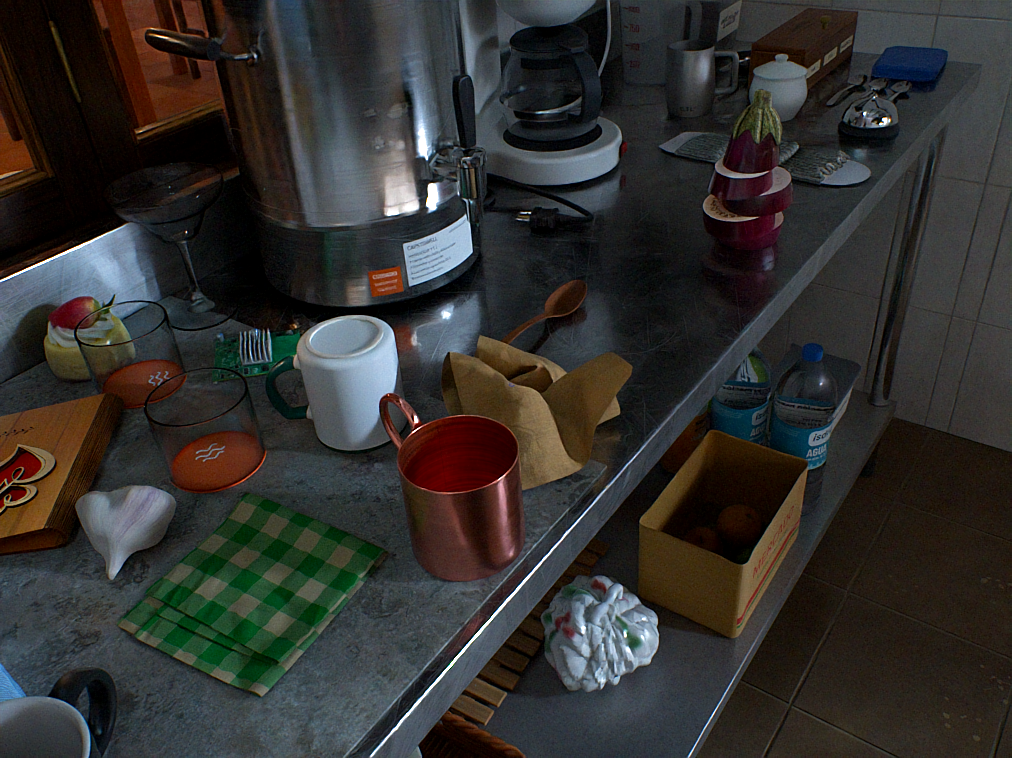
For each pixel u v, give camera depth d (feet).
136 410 2.788
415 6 2.734
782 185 3.266
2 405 2.857
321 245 3.050
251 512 2.331
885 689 5.194
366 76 2.745
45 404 2.846
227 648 2.003
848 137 4.261
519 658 4.670
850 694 5.180
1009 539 6.070
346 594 2.092
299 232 3.047
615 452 2.491
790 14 6.105
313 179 2.911
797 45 4.704
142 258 3.263
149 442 2.650
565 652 4.387
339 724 1.835
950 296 6.435
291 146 2.862
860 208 3.719
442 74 2.919
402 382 2.837
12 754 1.618
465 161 2.838
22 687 1.965
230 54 2.656
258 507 2.336
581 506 2.324
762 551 4.668
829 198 3.732
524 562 2.177
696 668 4.608
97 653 2.026
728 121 4.542
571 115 3.852
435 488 2.284
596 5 5.448
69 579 2.218
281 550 2.229
